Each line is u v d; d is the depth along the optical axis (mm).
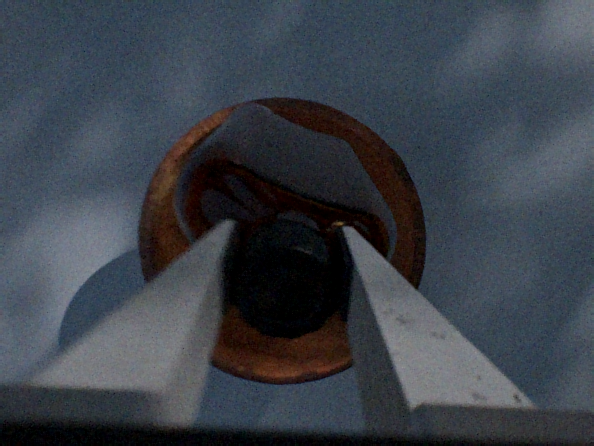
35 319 518
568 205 527
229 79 504
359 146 417
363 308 113
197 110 505
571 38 512
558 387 544
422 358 84
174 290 104
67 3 492
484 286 532
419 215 406
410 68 509
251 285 134
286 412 536
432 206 522
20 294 515
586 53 514
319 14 502
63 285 516
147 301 98
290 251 131
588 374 544
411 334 92
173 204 422
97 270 516
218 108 506
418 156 517
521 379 542
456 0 505
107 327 87
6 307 516
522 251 530
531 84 515
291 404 536
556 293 535
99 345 81
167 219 420
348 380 535
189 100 504
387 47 507
